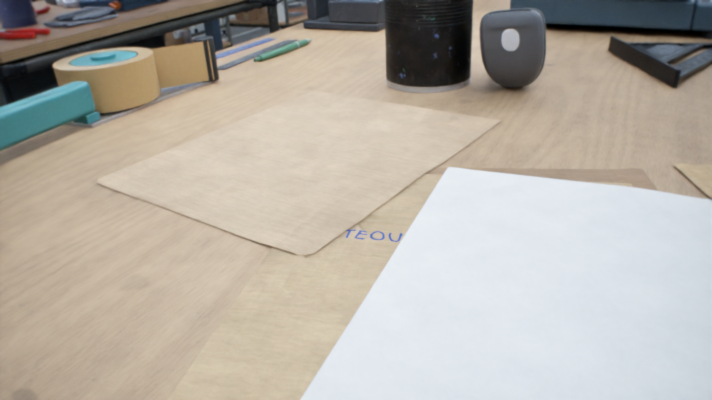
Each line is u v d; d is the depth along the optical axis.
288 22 4.684
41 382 0.265
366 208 0.395
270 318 0.295
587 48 0.797
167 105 0.653
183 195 0.435
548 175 0.434
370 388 0.248
